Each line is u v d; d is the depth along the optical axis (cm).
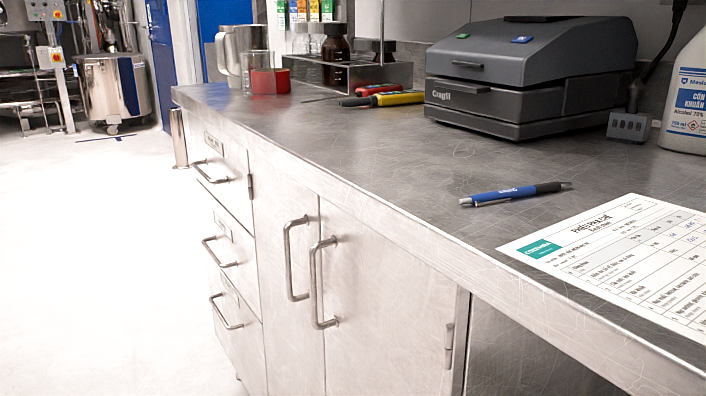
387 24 140.4
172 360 161.7
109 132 449.8
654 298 31.8
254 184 90.5
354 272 63.0
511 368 54.4
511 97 65.7
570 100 69.8
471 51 71.1
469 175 55.5
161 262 224.5
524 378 56.5
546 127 68.8
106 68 431.1
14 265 223.0
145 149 406.7
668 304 31.2
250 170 90.9
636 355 28.3
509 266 36.0
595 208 46.0
